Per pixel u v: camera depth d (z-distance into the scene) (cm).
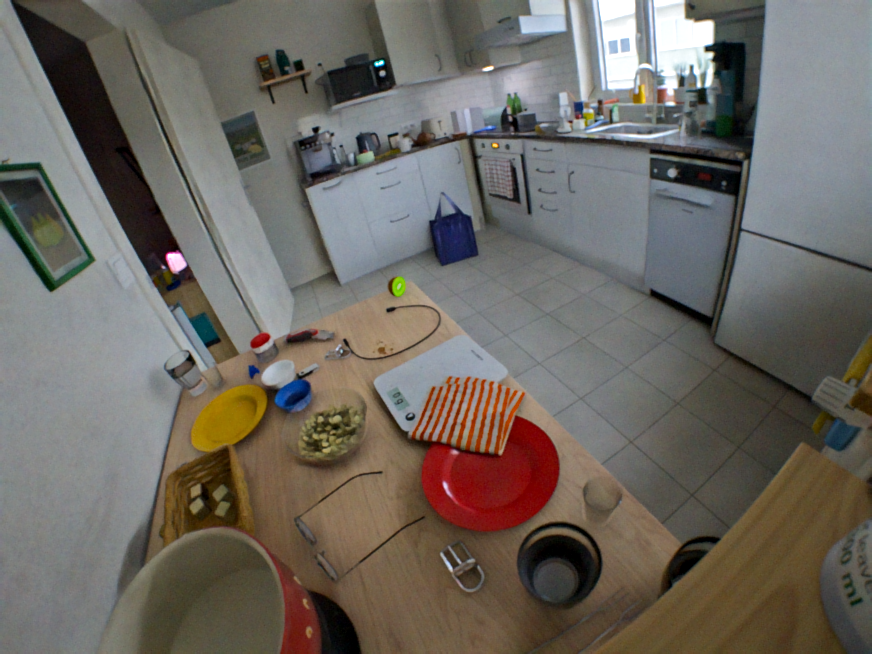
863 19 52.3
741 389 120.7
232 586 30.0
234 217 204.5
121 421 57.5
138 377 69.6
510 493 44.8
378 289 277.2
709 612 9.4
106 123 202.9
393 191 279.1
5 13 46.4
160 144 140.4
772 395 112.8
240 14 209.5
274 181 278.8
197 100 180.3
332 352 84.6
